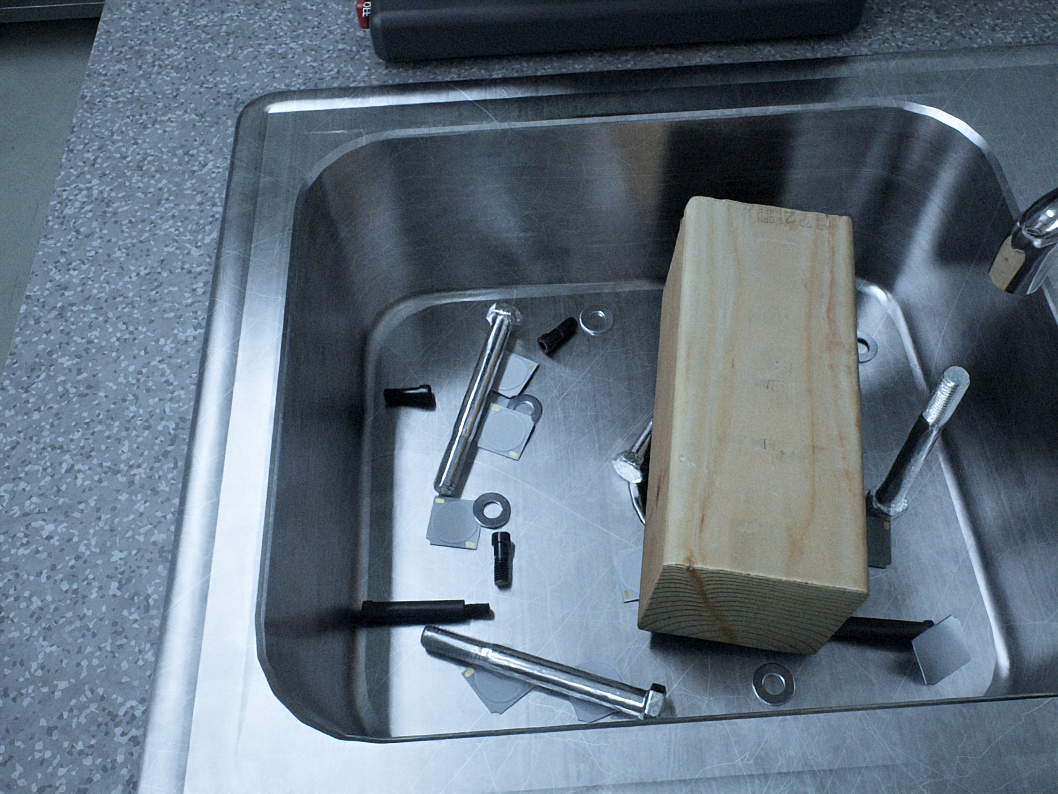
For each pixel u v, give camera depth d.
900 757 0.356
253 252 0.490
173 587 0.396
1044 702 0.365
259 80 0.562
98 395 0.451
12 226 1.725
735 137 0.548
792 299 0.496
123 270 0.490
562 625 0.512
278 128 0.537
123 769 0.363
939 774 0.351
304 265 0.503
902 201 0.576
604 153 0.551
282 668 0.400
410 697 0.494
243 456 0.429
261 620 0.392
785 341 0.483
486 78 0.553
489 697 0.492
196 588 0.396
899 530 0.535
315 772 0.358
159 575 0.403
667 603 0.460
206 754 0.363
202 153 0.532
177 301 0.478
